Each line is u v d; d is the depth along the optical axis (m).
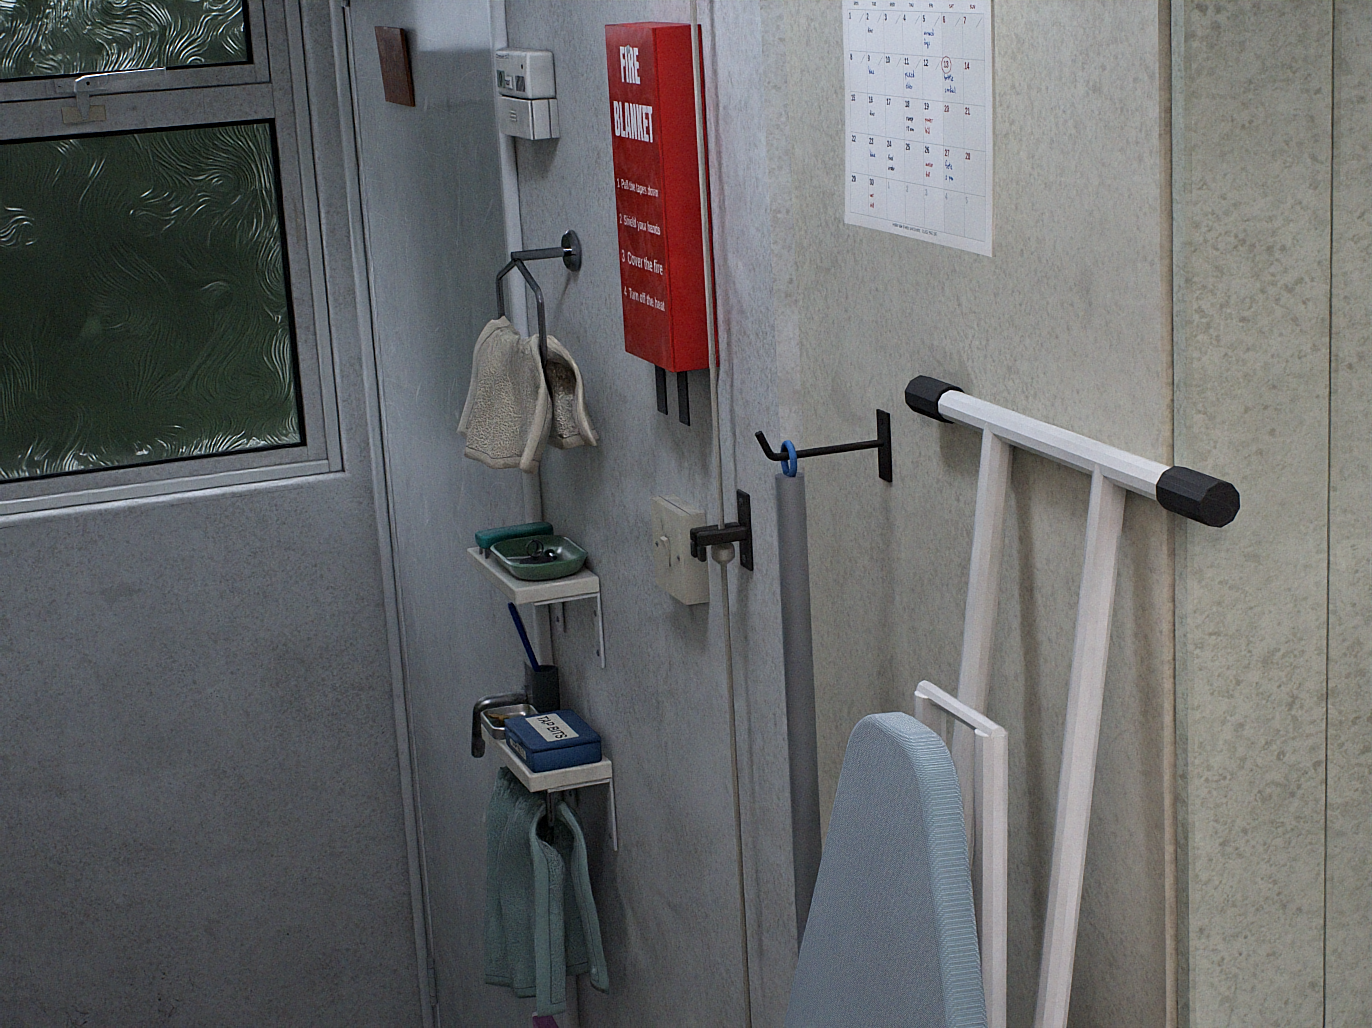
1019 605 1.674
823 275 1.925
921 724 1.568
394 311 3.345
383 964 3.747
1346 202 1.443
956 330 1.709
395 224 3.265
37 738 3.482
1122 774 1.566
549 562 2.542
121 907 3.579
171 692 3.537
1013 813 1.729
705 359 2.116
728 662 2.133
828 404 1.952
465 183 2.882
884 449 1.850
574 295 2.513
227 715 3.574
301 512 3.547
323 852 3.672
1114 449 1.489
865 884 1.608
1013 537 1.669
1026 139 1.572
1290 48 1.408
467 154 2.854
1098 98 1.477
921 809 1.520
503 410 2.491
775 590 2.069
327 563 3.578
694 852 2.384
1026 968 1.744
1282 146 1.420
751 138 1.978
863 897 1.612
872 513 1.897
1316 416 1.468
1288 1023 1.561
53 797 3.507
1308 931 1.550
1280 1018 1.557
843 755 2.026
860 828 1.611
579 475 2.586
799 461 2.019
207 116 3.413
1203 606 1.469
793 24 1.913
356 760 3.659
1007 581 1.687
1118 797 1.576
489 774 3.183
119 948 3.592
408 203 3.176
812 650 2.061
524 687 2.895
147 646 3.509
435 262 3.079
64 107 3.341
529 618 2.876
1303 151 1.425
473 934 3.411
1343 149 1.435
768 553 2.073
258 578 3.547
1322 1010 1.568
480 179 2.814
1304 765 1.521
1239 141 1.409
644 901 2.573
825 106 1.875
